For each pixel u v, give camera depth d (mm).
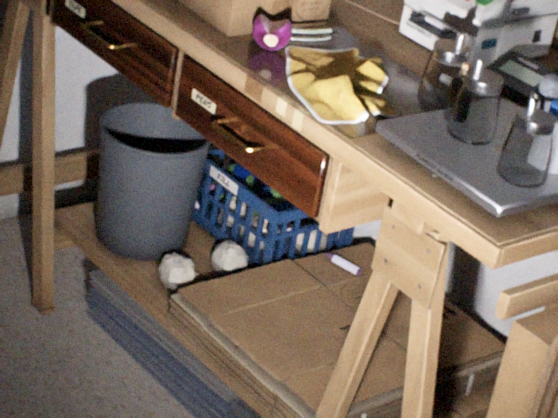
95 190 4027
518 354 2382
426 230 2476
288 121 2634
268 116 2676
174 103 2908
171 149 3495
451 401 3128
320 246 3496
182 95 2863
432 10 2907
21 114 3779
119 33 2988
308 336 3098
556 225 2404
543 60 2998
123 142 3468
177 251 3436
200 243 3505
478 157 2489
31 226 3864
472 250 2348
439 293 2527
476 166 2459
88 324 3532
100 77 3882
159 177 3285
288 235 3379
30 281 3646
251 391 3008
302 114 2601
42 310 3532
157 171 3276
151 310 3243
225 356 3063
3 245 3765
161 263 3316
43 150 3403
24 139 3821
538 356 2350
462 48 2664
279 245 3378
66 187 3958
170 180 3298
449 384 3103
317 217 2668
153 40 2903
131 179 3294
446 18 2884
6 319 3494
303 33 2907
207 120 2816
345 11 3046
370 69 2772
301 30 2864
